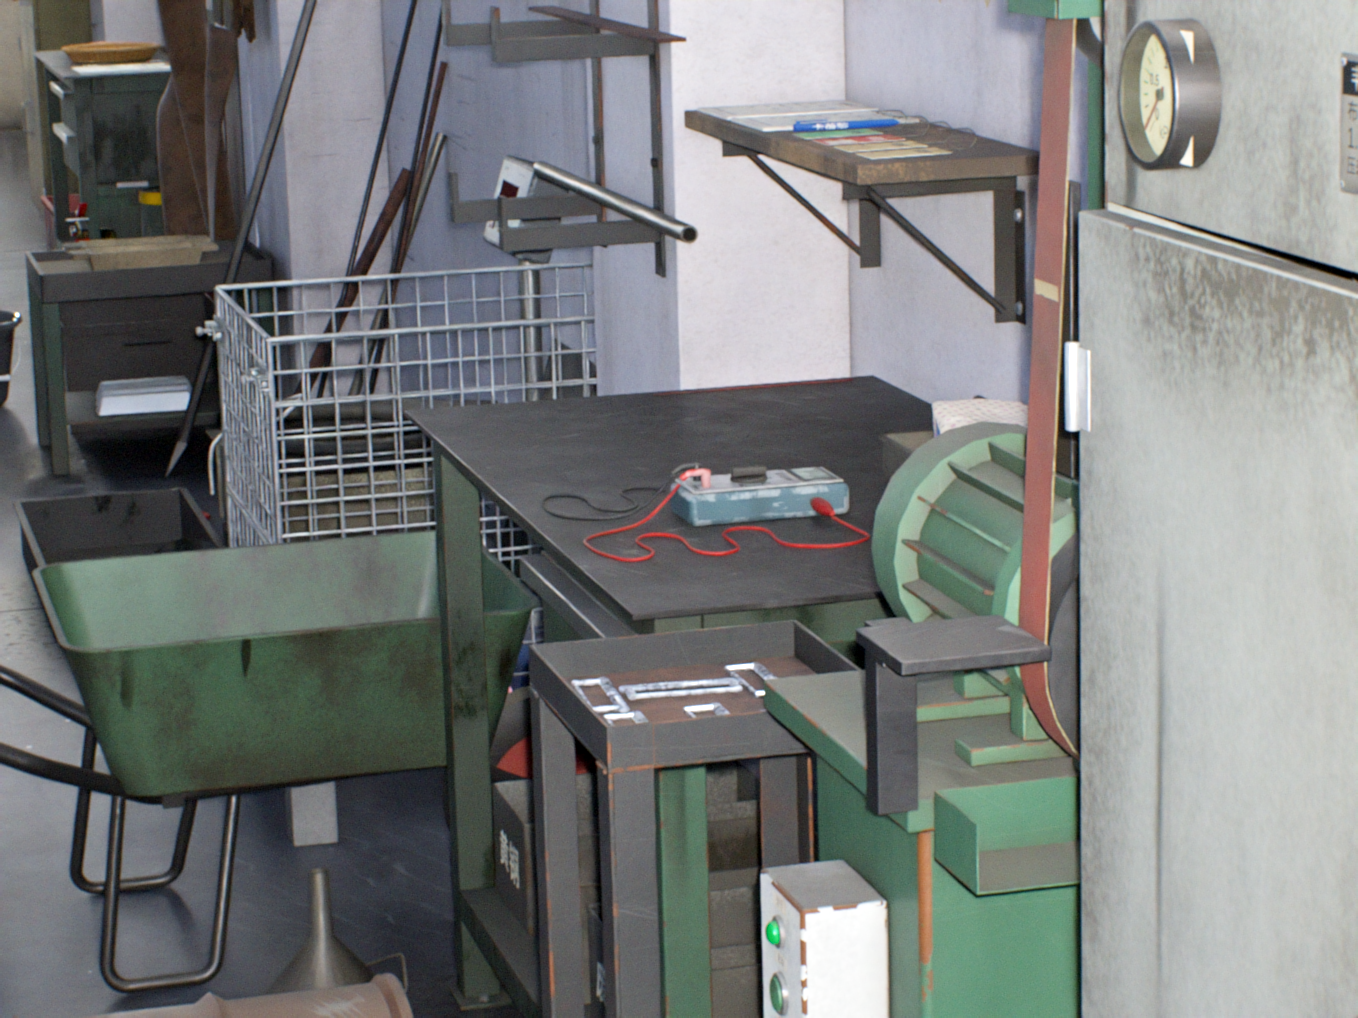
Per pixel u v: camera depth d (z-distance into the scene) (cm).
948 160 395.4
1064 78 225.5
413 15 767.4
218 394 855.8
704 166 468.8
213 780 463.8
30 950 484.0
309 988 444.0
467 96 724.1
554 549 366.2
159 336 877.5
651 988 292.8
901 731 238.0
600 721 289.2
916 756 238.7
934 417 366.0
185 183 912.8
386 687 464.6
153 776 461.1
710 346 474.1
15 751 451.7
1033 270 407.8
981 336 427.3
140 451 851.2
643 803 289.3
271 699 460.6
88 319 917.6
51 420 821.4
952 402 361.1
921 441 396.8
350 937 485.6
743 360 475.8
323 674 461.1
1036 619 233.3
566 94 635.4
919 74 441.9
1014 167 397.7
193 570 505.9
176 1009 349.7
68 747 587.1
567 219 643.1
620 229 474.1
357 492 661.5
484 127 709.8
